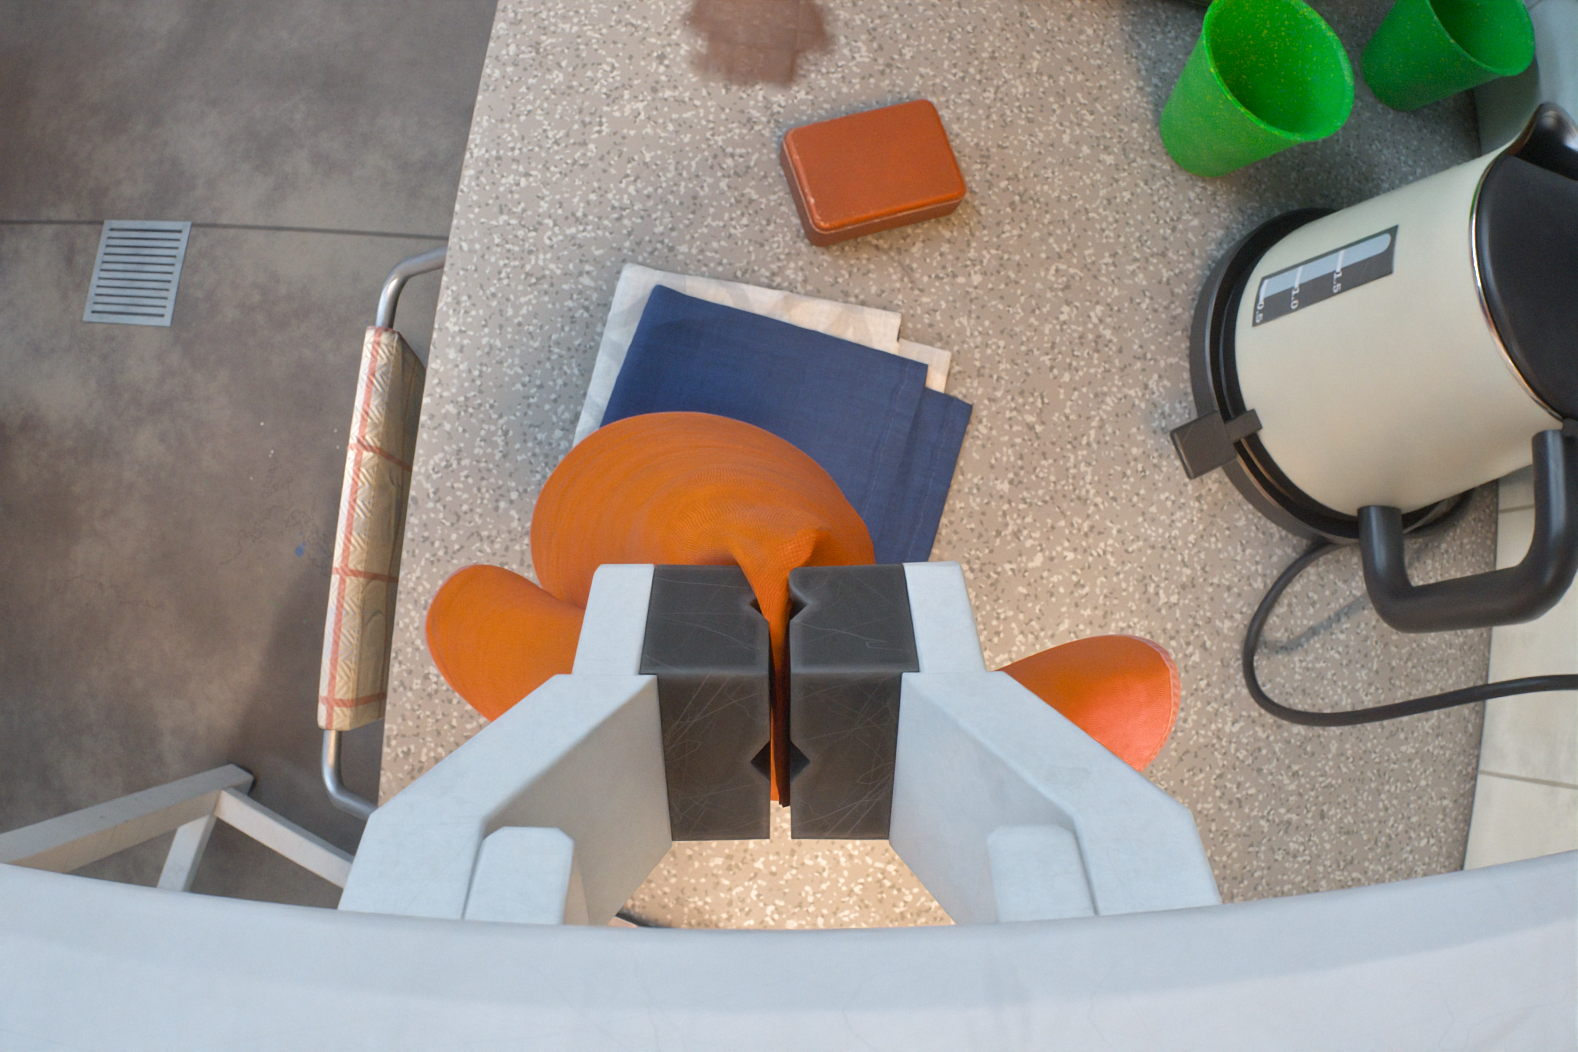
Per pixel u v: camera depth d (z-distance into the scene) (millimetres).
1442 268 380
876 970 52
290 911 55
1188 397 568
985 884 68
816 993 50
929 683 83
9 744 1365
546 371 549
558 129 558
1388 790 559
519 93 559
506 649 194
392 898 65
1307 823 555
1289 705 559
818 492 159
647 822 89
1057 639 554
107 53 1448
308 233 1447
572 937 54
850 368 547
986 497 557
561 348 550
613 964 52
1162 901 63
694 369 544
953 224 567
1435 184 402
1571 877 52
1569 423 354
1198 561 562
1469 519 575
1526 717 524
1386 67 560
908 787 88
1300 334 479
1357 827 557
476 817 70
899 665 86
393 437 670
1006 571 555
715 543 106
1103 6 583
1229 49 530
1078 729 78
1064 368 565
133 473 1407
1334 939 51
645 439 335
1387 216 427
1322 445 492
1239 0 485
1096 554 558
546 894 65
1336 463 492
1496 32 519
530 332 550
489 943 53
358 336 1441
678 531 122
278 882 1380
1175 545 561
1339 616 565
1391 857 557
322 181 1453
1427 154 592
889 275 563
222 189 1444
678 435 329
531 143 557
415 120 1467
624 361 541
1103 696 160
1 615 1378
